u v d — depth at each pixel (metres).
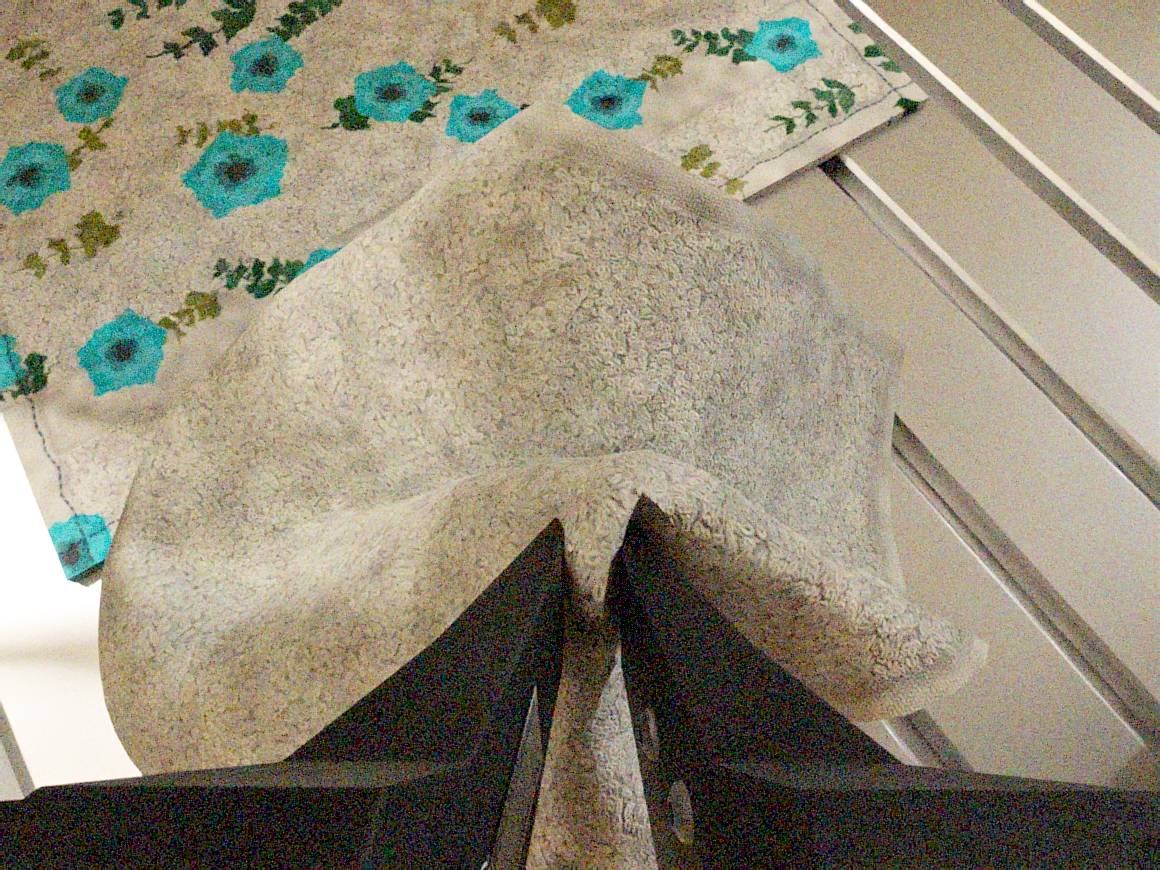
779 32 0.291
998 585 0.223
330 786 0.051
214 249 0.265
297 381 0.175
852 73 0.283
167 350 0.253
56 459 0.241
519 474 0.133
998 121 0.279
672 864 0.091
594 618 0.113
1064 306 0.253
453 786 0.066
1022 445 0.238
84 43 0.299
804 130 0.275
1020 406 0.242
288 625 0.156
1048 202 0.278
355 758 0.071
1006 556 0.232
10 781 0.221
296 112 0.285
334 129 0.282
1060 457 0.236
